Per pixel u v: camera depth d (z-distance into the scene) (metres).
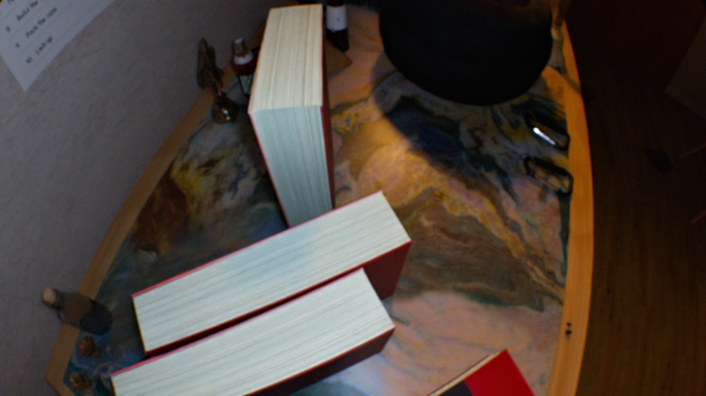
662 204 1.232
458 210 0.396
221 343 0.202
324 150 0.246
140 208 0.406
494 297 0.343
